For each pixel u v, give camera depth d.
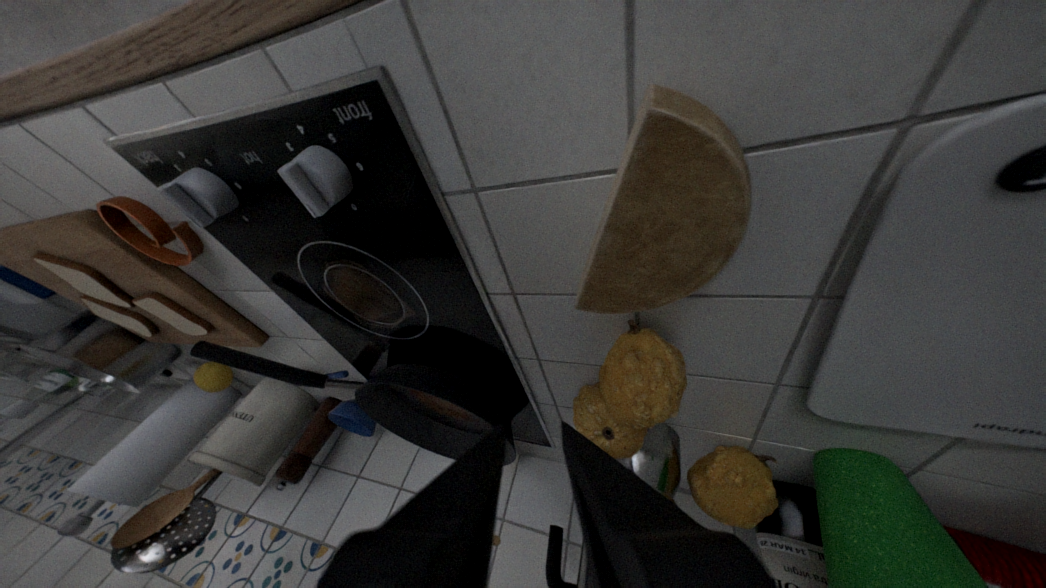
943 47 0.135
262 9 0.191
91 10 1.287
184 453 0.741
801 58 0.144
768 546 0.362
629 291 0.219
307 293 0.396
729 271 0.220
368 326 0.412
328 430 0.665
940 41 0.134
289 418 0.683
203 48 0.219
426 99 0.197
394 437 0.691
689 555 0.060
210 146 0.270
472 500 0.088
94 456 0.916
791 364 0.263
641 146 0.153
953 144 0.138
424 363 0.442
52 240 0.444
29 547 0.779
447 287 0.310
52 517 0.816
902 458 0.304
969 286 0.173
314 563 0.575
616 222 0.183
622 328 0.288
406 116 0.208
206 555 0.644
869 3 0.131
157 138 0.281
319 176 0.227
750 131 0.164
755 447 0.360
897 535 0.267
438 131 0.209
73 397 0.890
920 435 0.278
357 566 0.063
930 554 0.258
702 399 0.328
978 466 0.285
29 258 0.509
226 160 0.275
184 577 0.630
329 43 0.193
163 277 0.441
